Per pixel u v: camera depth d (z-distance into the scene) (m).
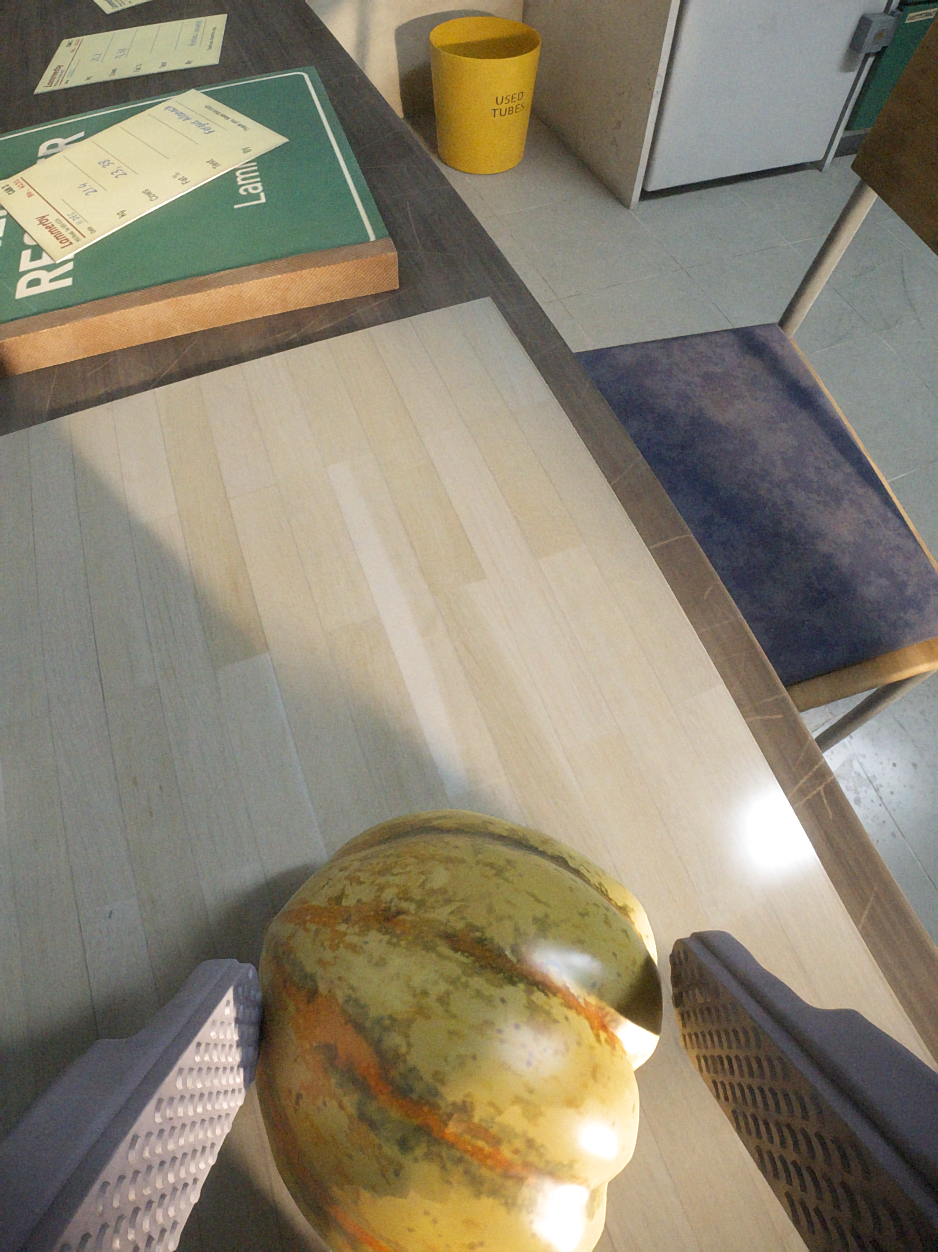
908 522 0.597
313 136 0.403
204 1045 0.105
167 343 0.344
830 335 1.335
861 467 0.605
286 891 0.206
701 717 0.226
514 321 0.337
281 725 0.236
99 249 0.356
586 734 0.227
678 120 1.416
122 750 0.234
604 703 0.232
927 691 0.924
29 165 0.414
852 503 0.585
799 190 1.620
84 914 0.203
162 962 0.195
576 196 1.626
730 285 1.429
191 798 0.223
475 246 0.370
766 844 0.201
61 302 0.334
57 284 0.342
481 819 0.162
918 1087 0.072
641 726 0.227
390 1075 0.110
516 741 0.228
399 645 0.250
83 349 0.338
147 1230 0.078
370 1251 0.107
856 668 0.526
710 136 1.473
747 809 0.208
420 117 1.869
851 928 0.184
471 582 0.262
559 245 1.524
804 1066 0.079
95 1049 0.097
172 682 0.247
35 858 0.213
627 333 1.363
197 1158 0.094
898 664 0.524
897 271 1.438
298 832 0.216
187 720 0.239
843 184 1.633
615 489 0.281
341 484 0.290
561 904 0.132
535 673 0.241
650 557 0.262
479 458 0.292
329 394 0.317
